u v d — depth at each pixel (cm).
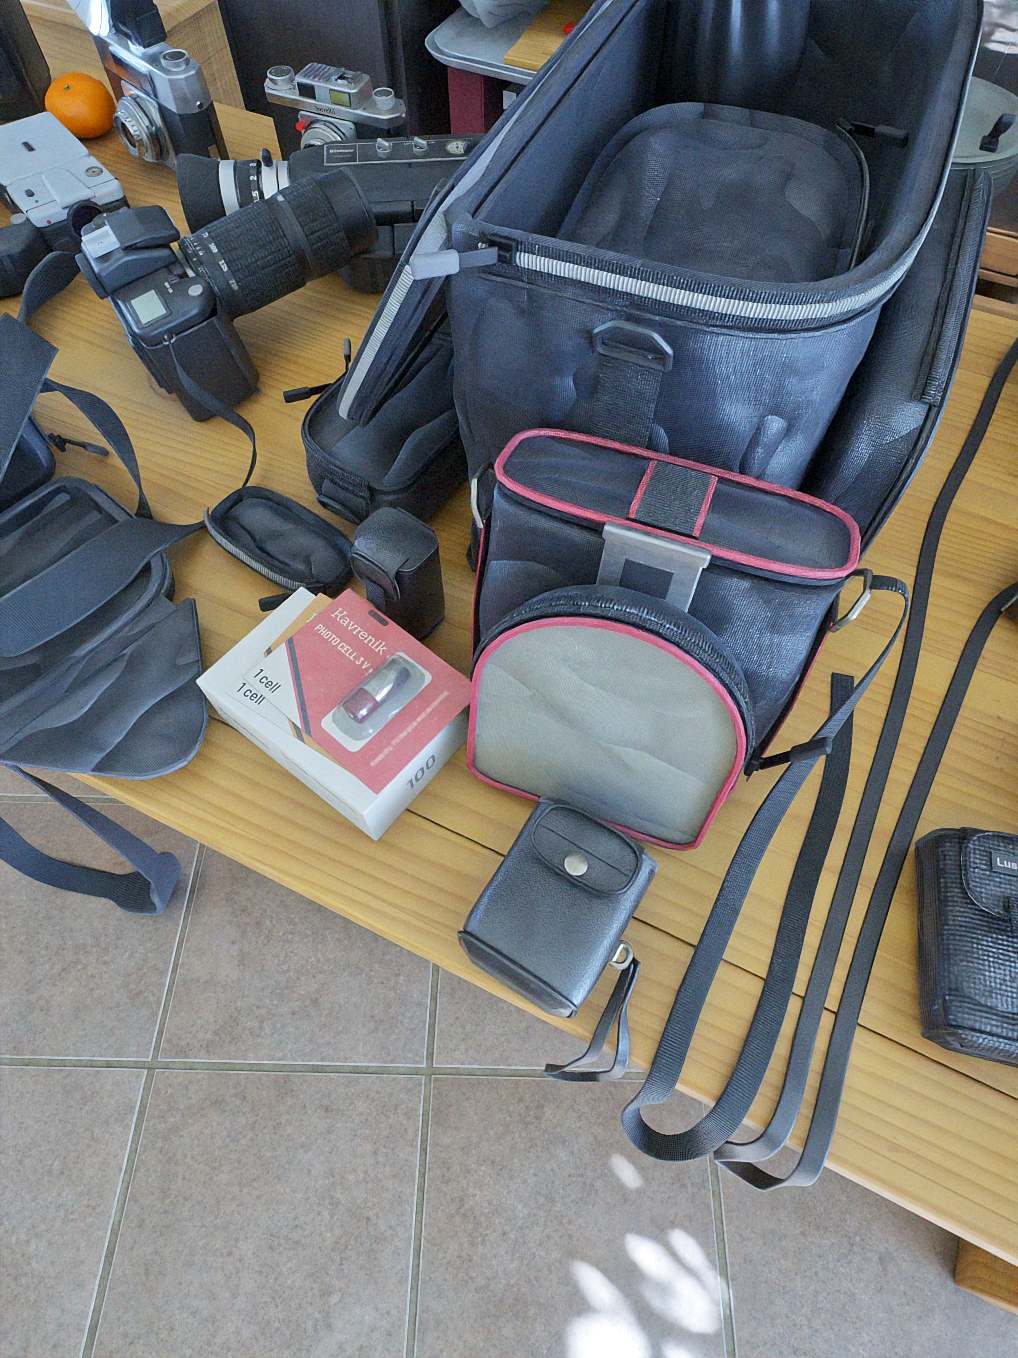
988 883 41.7
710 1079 41.5
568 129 44.4
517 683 40.9
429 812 48.7
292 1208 78.7
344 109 75.9
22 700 49.6
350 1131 82.1
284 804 48.9
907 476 43.6
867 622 56.0
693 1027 42.0
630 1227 78.1
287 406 66.6
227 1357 73.0
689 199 42.8
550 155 43.1
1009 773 50.2
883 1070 41.7
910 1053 42.1
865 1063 41.9
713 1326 74.3
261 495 59.7
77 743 48.6
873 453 43.6
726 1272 76.5
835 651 54.7
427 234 35.9
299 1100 83.4
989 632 55.4
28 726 48.9
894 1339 73.9
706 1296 75.4
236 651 48.6
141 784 49.5
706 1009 43.2
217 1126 82.2
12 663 52.2
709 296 32.6
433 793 49.3
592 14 44.8
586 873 40.8
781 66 48.8
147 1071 84.9
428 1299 75.2
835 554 35.7
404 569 47.0
